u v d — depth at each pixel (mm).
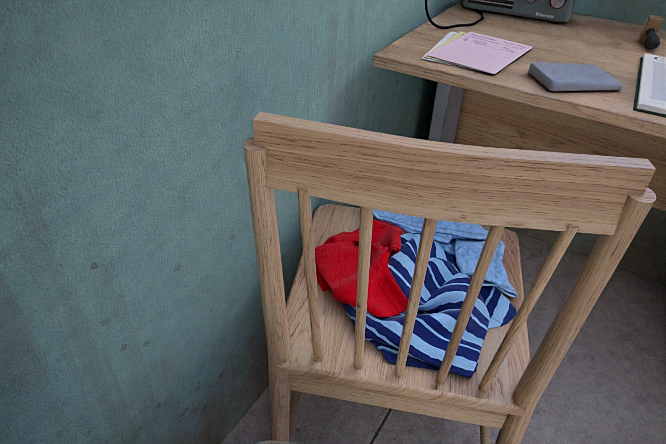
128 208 680
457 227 1020
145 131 661
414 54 1078
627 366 1385
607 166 464
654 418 1263
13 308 581
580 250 1742
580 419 1252
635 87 986
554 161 466
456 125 1547
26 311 597
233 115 805
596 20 1344
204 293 902
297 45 892
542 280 567
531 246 1775
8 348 593
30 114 522
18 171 531
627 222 492
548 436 1213
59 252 609
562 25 1295
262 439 1176
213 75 735
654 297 1601
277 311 701
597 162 468
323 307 888
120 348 760
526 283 1626
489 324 868
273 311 700
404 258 917
